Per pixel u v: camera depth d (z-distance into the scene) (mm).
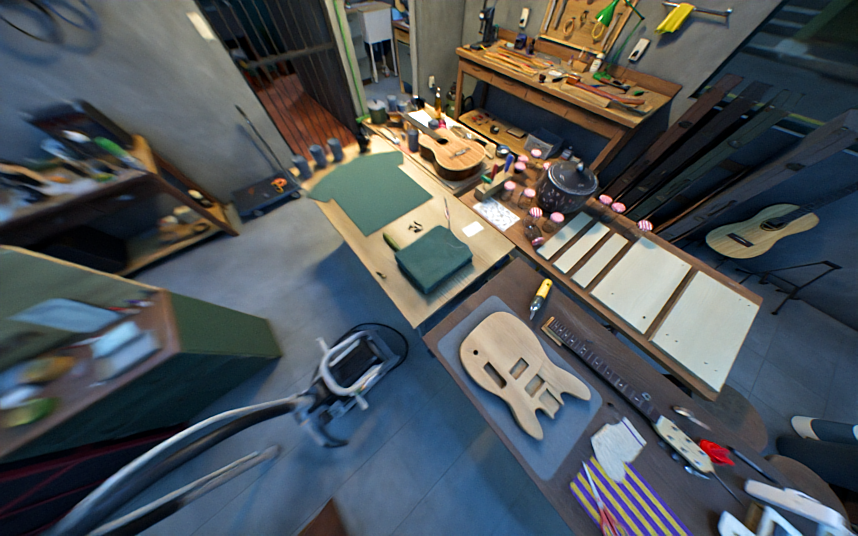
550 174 1038
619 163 2227
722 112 1365
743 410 884
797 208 1480
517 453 674
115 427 1007
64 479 998
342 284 1895
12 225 1248
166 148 1793
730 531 569
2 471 797
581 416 718
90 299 895
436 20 2407
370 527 1172
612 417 719
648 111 1599
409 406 1446
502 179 1206
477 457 1315
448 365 799
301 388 1500
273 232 2185
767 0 1244
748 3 1288
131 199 1509
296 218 2278
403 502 1219
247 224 2239
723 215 1872
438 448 1337
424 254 974
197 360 1041
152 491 1245
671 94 1699
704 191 1876
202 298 1833
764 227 1658
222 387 1352
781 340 1649
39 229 1345
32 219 1301
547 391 729
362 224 1131
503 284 962
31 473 848
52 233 1402
